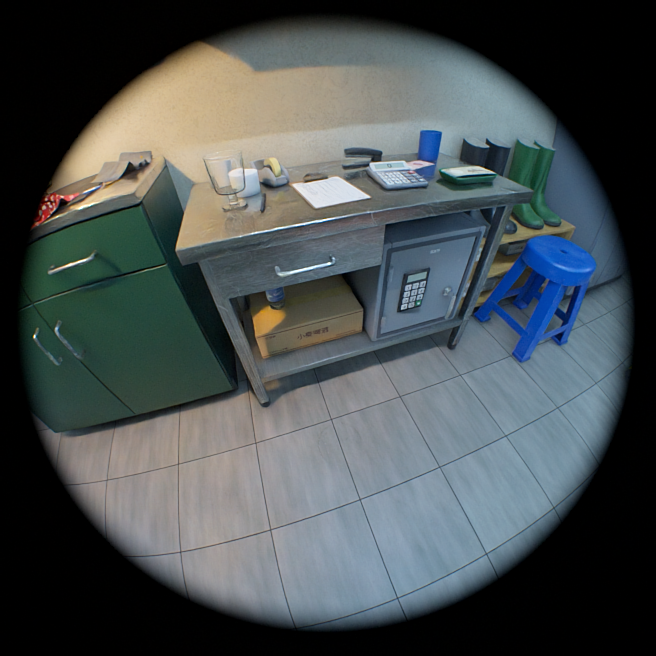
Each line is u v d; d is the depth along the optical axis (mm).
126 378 845
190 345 840
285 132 862
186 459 945
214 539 758
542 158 1083
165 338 791
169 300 713
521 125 1062
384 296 897
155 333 768
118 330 719
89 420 920
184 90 690
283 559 719
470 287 1013
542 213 1178
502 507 773
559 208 1260
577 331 1282
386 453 937
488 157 1047
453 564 676
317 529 777
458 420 1005
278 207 660
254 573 691
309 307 1021
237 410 1086
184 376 922
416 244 791
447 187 721
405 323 1038
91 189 565
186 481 888
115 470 907
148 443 989
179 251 539
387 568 689
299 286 1120
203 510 820
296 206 658
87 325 675
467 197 666
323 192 712
